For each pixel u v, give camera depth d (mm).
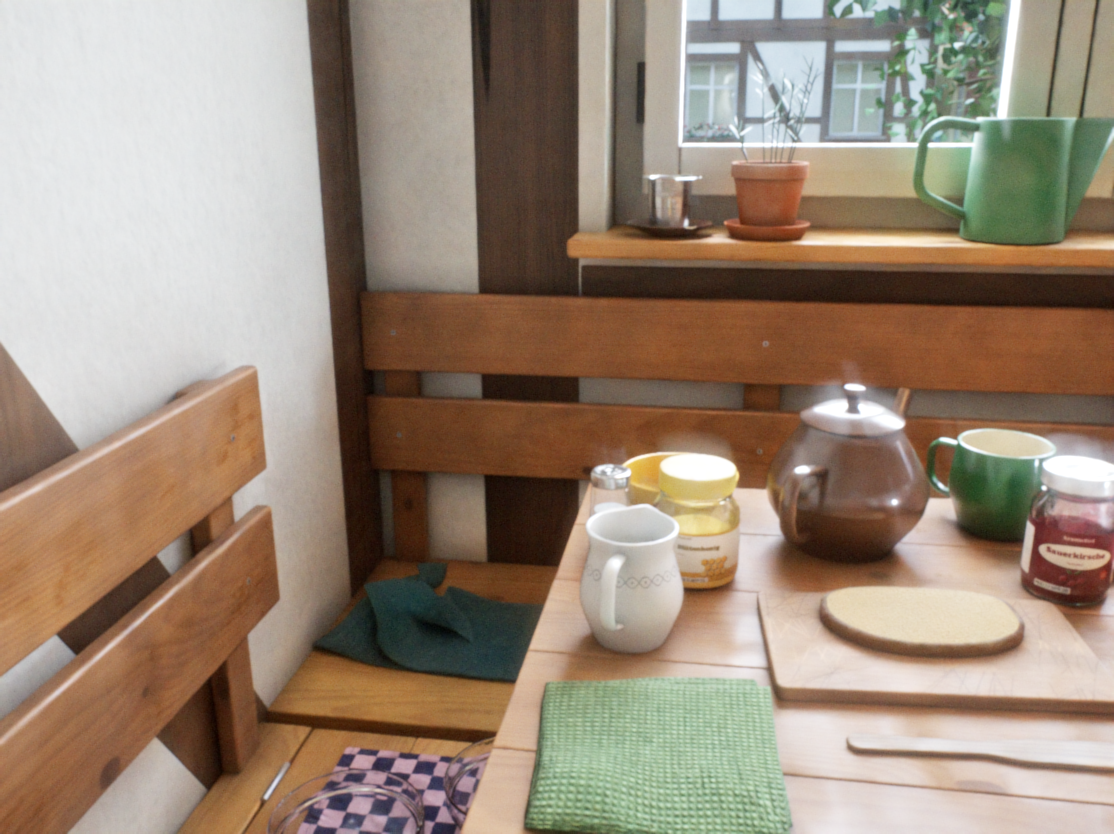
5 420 730
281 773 1068
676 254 1298
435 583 1421
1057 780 607
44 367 771
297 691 1224
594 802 572
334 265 1336
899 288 1353
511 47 1338
